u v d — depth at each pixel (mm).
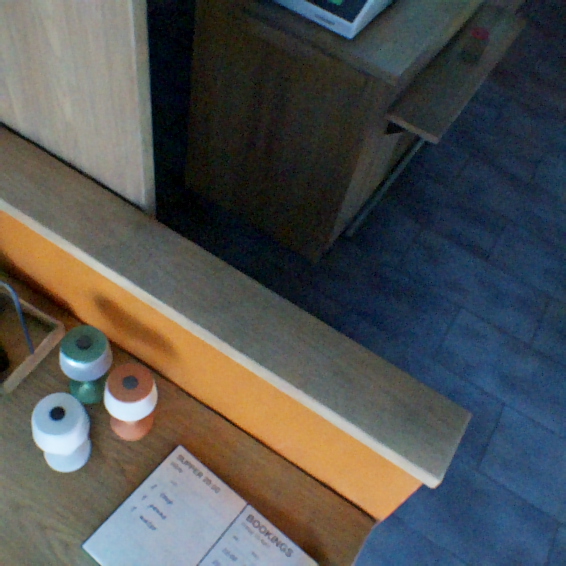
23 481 987
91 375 987
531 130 3259
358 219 2435
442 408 899
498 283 2603
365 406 880
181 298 935
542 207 2924
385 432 862
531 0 4081
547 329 2504
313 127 2046
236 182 2435
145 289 934
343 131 1991
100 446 1038
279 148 2191
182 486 1011
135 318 1037
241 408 1047
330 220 2292
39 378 1089
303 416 946
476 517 2006
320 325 947
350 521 1034
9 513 956
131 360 1138
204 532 976
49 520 960
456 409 901
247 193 2443
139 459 1036
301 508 1033
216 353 963
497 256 2693
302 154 2151
